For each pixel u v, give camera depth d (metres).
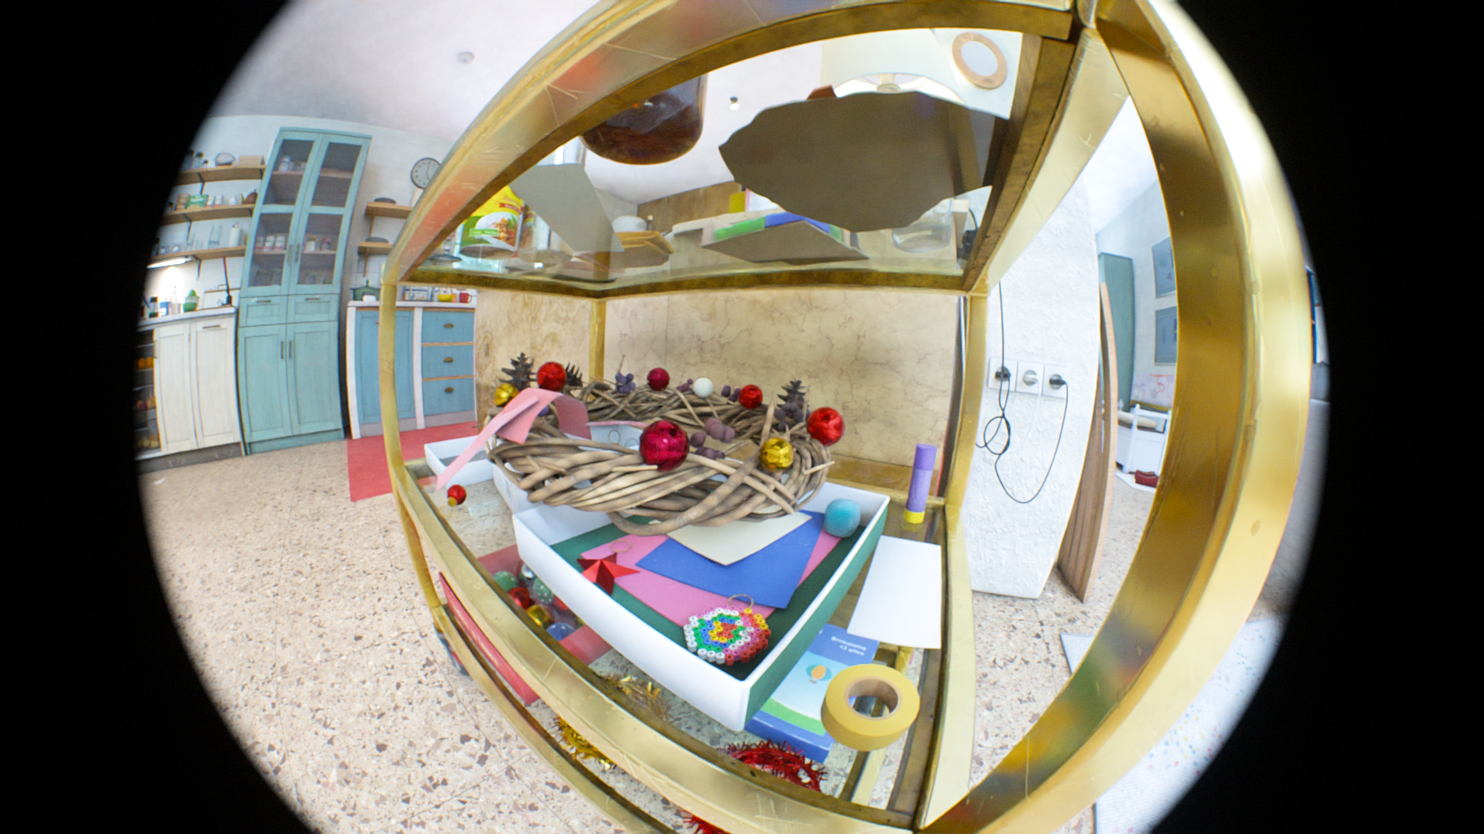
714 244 0.372
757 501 0.228
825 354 0.574
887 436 0.534
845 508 0.306
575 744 0.233
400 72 0.944
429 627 0.486
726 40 0.069
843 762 0.344
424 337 1.900
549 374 0.379
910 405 0.511
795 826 0.069
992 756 0.276
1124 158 1.168
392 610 0.480
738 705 0.118
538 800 0.230
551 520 0.268
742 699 0.117
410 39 0.728
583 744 0.235
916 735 0.112
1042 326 0.616
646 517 0.341
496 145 0.109
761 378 0.639
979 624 0.614
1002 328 0.532
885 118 0.125
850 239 0.360
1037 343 0.628
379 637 0.392
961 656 0.152
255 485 0.585
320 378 1.246
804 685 0.337
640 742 0.109
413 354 1.850
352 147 1.068
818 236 0.318
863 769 0.236
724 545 0.291
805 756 0.236
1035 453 0.649
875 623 0.198
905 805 0.073
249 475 0.613
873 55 0.408
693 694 0.134
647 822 0.177
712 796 0.084
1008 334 0.664
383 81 0.929
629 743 0.107
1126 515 0.961
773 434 0.420
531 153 0.126
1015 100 0.072
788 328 0.603
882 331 0.522
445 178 0.131
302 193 0.822
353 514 0.767
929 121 0.119
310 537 0.547
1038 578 0.639
